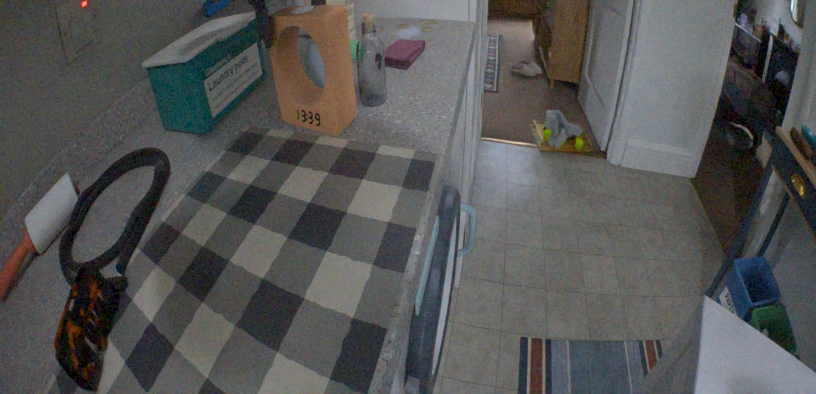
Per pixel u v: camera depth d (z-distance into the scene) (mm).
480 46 1165
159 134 412
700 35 1216
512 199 1623
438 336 818
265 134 384
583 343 970
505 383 923
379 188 297
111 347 146
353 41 569
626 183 1617
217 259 230
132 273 206
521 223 1488
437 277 545
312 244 247
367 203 282
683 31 1263
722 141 1833
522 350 1003
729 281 734
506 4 4609
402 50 543
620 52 1579
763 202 877
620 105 1633
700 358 117
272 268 227
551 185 1678
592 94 2081
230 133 395
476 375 962
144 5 436
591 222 1432
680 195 1459
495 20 4435
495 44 3549
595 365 892
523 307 1143
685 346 149
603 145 1857
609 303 1073
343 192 294
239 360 167
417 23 741
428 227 274
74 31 274
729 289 723
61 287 170
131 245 223
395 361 194
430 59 548
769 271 594
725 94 1527
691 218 1303
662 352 833
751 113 1456
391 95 446
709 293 867
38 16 202
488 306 1169
